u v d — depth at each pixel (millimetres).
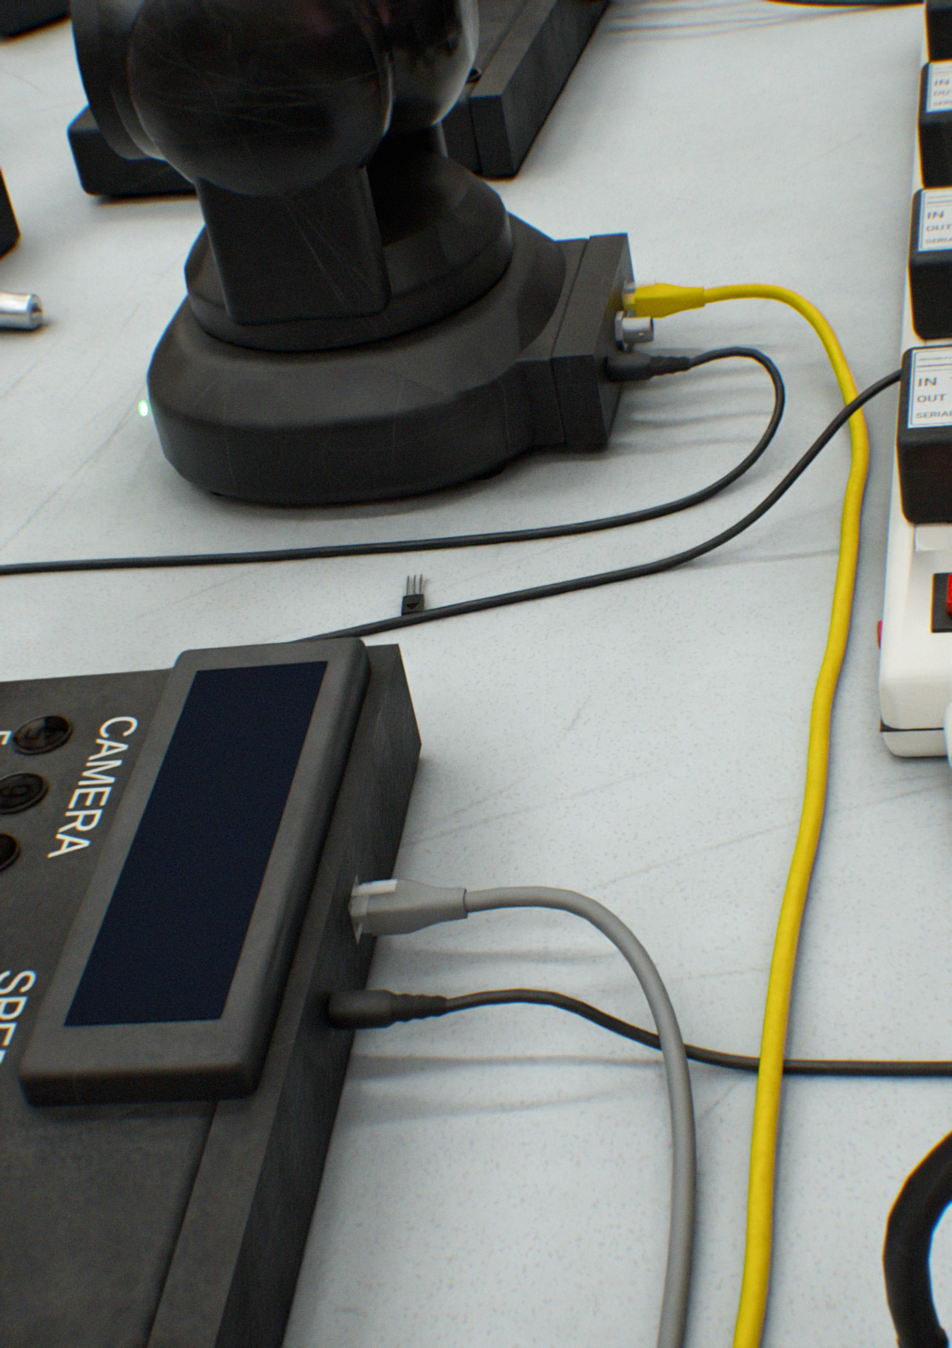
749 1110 600
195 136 812
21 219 1174
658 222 1046
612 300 899
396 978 664
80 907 627
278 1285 559
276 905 612
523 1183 593
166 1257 536
